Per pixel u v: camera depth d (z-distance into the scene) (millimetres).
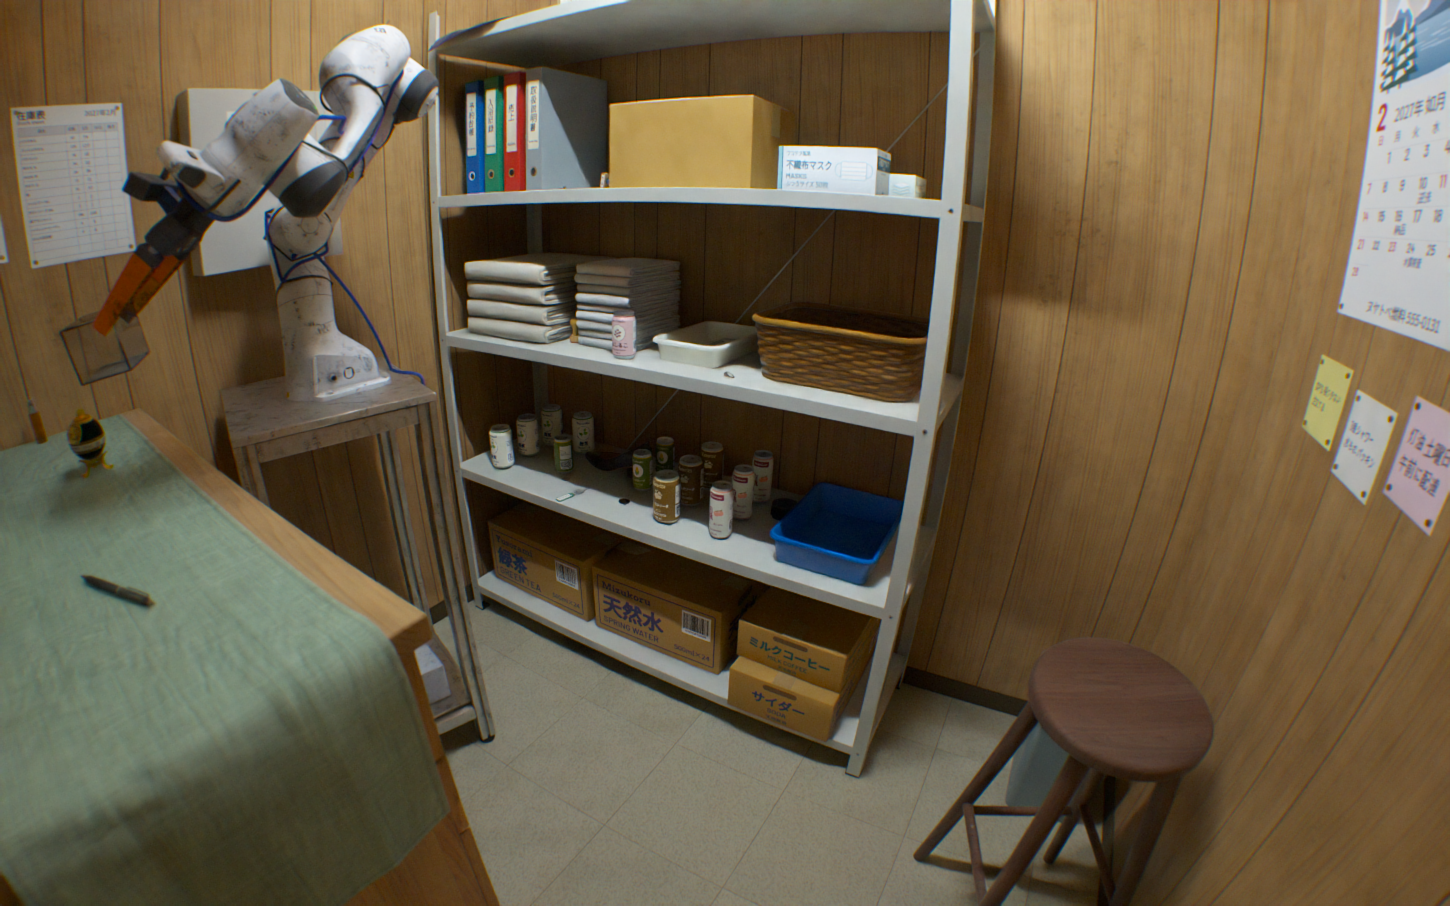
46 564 500
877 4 1030
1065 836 1040
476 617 1938
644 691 1672
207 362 1139
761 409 1680
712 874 1140
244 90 993
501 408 1992
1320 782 472
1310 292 764
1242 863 561
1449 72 384
